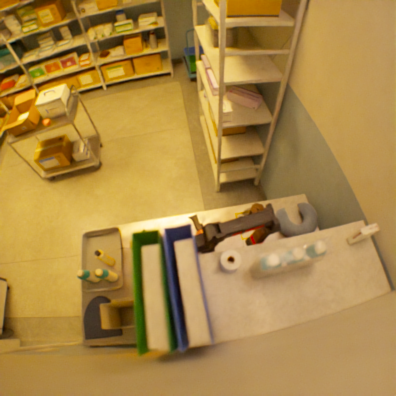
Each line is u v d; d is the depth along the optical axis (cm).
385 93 64.9
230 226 80.3
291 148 152.3
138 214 235.0
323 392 15.3
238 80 133.4
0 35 226.3
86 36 265.1
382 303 53.0
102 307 91.0
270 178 205.0
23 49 284.8
